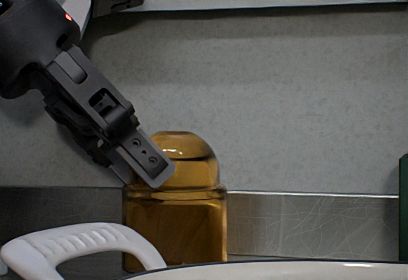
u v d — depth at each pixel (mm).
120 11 667
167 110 690
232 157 677
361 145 651
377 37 646
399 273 413
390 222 626
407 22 640
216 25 677
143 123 696
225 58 676
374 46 647
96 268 601
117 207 680
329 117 657
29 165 723
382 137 647
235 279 409
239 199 654
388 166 647
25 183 724
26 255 354
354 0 620
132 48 696
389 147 646
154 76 692
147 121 695
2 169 729
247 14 671
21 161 725
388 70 644
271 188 670
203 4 649
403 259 535
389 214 626
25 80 591
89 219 687
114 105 564
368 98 649
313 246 641
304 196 642
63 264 618
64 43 590
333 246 637
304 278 415
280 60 665
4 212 706
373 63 647
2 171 730
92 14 628
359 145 652
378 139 648
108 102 567
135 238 416
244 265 414
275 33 665
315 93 659
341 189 656
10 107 726
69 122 614
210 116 681
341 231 635
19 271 346
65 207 692
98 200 684
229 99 677
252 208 652
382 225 628
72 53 538
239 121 675
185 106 686
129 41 697
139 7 662
